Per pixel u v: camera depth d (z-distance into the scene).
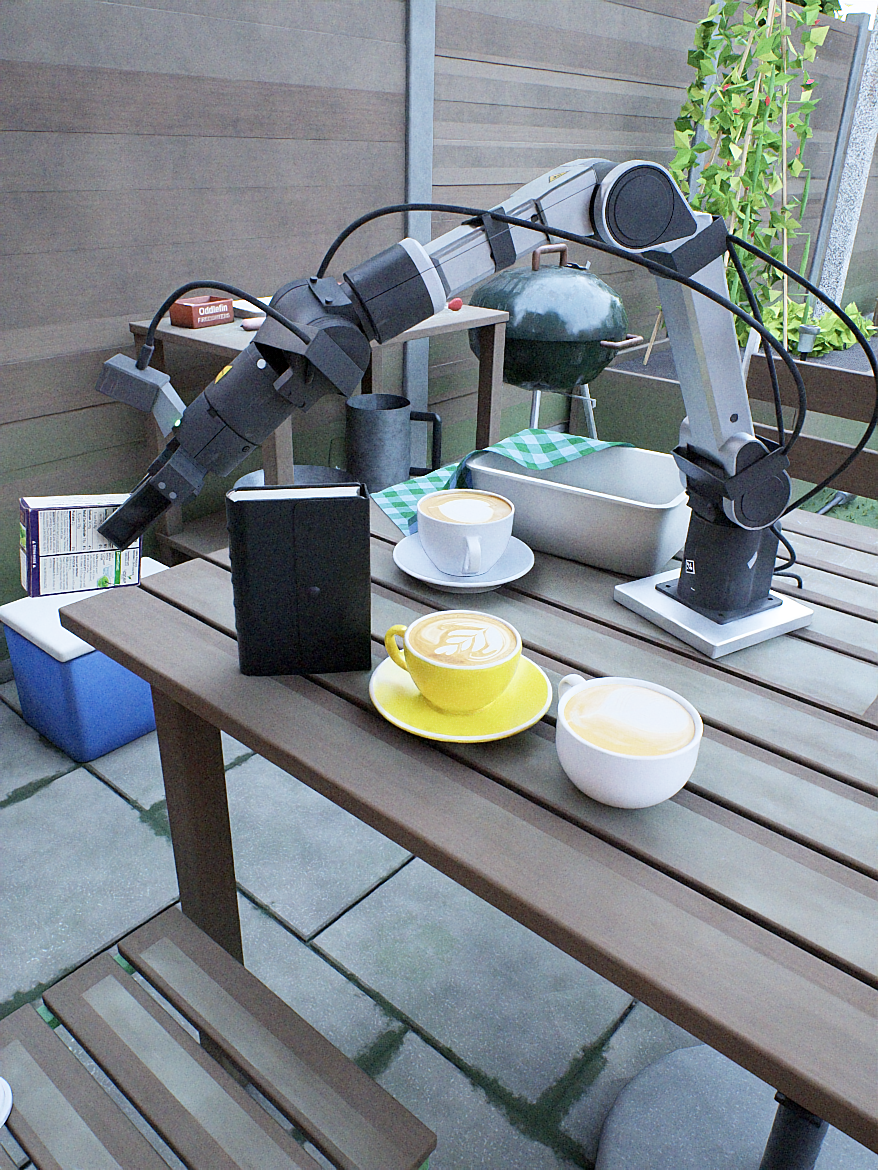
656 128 3.441
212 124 2.028
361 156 2.384
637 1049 1.267
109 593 0.904
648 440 3.354
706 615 0.852
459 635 0.715
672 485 1.068
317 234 2.353
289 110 2.170
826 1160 1.066
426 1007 1.320
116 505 0.690
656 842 0.598
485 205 2.826
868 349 0.683
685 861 0.583
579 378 2.528
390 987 1.350
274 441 1.764
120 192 1.916
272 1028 0.768
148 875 1.543
